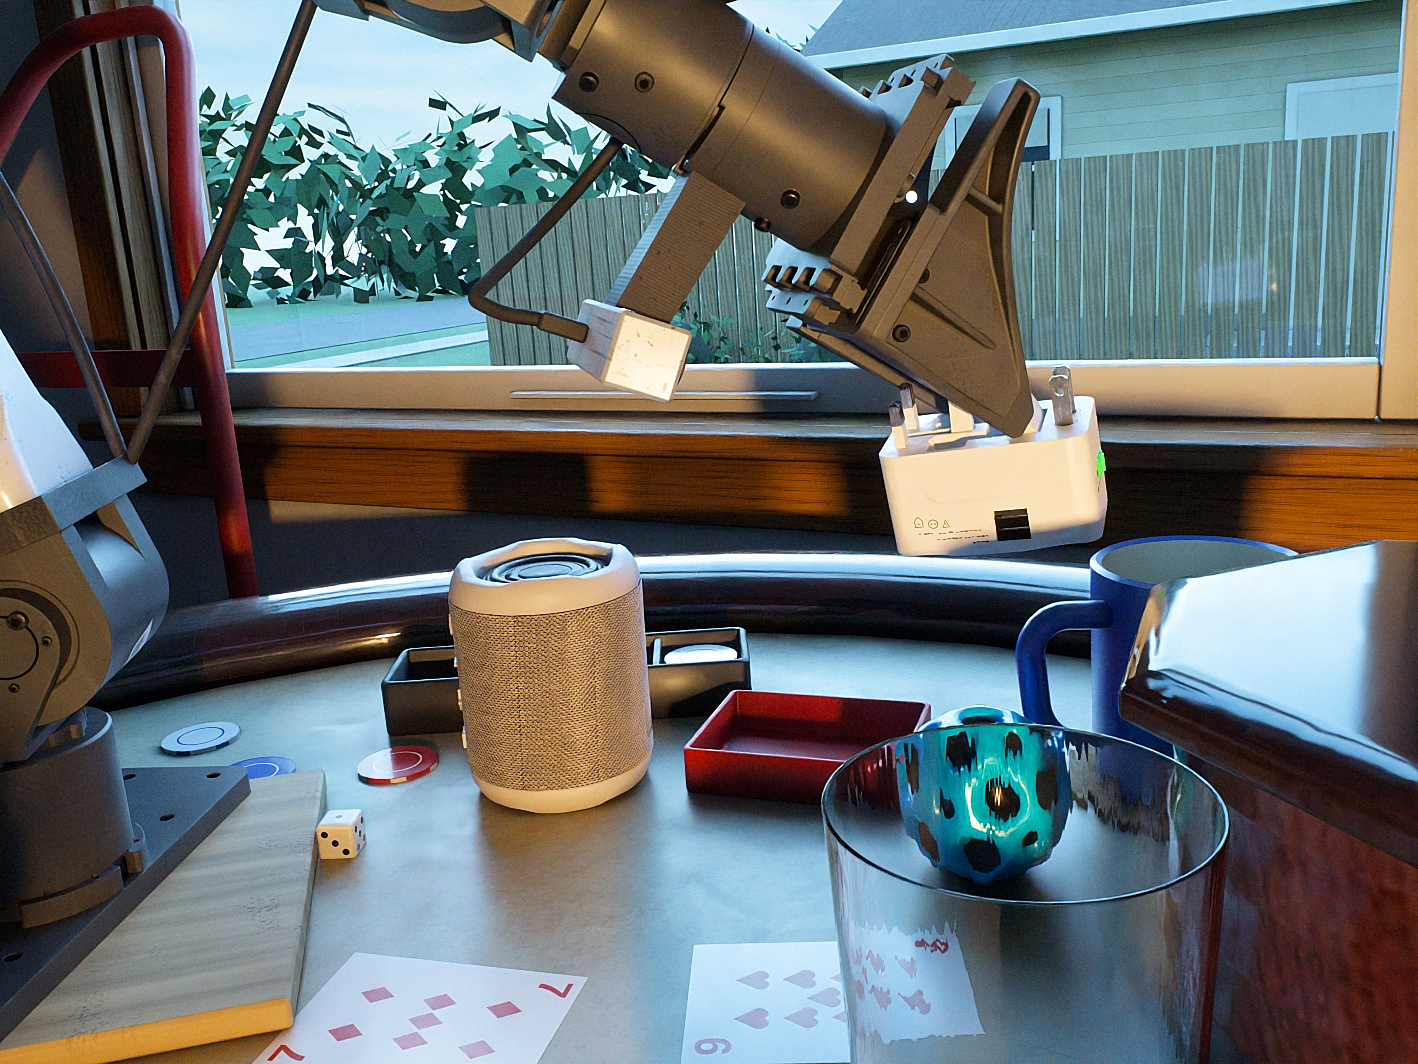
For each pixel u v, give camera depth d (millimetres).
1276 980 271
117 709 706
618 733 539
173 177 1002
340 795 572
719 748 588
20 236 452
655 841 509
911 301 431
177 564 1458
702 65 402
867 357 495
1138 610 475
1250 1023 283
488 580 545
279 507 1357
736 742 597
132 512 468
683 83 403
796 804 533
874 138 423
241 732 657
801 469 1039
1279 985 270
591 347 434
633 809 539
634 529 1148
